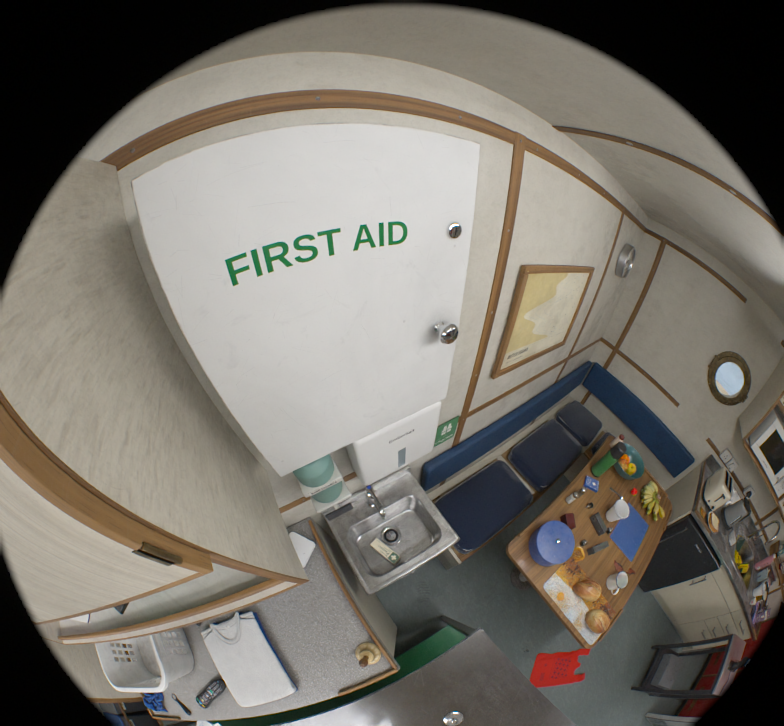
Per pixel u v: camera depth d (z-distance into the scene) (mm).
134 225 125
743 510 488
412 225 227
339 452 716
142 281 175
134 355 155
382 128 126
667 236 681
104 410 99
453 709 453
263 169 115
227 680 399
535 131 254
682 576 799
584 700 697
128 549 89
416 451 715
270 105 107
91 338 86
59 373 52
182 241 119
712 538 613
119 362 127
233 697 372
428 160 170
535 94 131
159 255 113
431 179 190
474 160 184
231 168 99
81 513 53
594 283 876
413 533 1000
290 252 187
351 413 395
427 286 301
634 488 1029
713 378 772
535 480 1448
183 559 135
